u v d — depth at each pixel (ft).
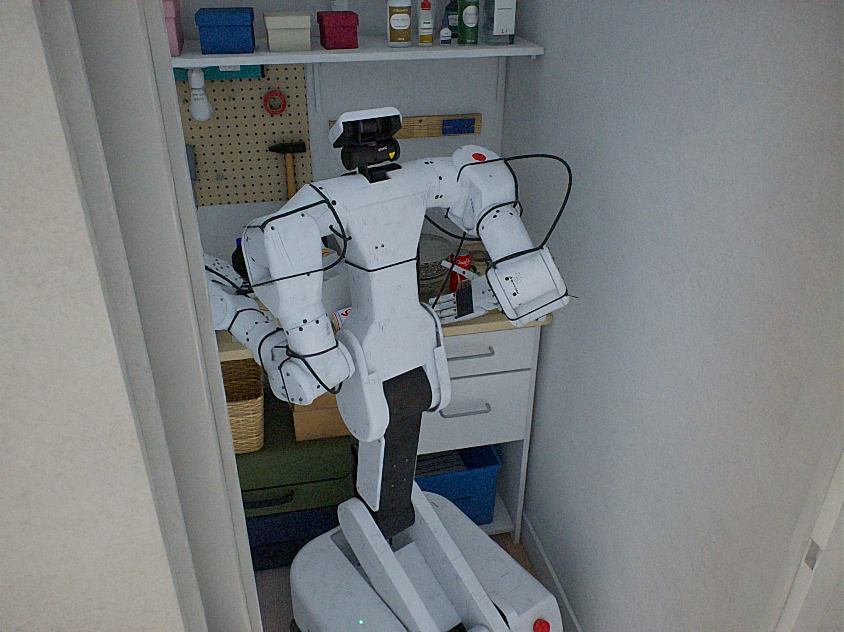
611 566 5.675
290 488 7.002
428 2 5.738
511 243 4.411
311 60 5.540
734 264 3.754
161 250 1.884
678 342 4.367
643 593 5.176
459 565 5.680
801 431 3.294
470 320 6.234
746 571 3.820
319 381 4.327
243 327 4.830
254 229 4.181
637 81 4.522
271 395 7.636
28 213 1.525
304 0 6.209
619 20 4.664
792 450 3.367
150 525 2.011
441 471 8.332
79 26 1.596
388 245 4.579
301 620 5.894
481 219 4.553
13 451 1.776
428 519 5.849
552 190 6.063
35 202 1.519
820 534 3.242
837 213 3.035
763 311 3.566
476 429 6.840
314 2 6.234
